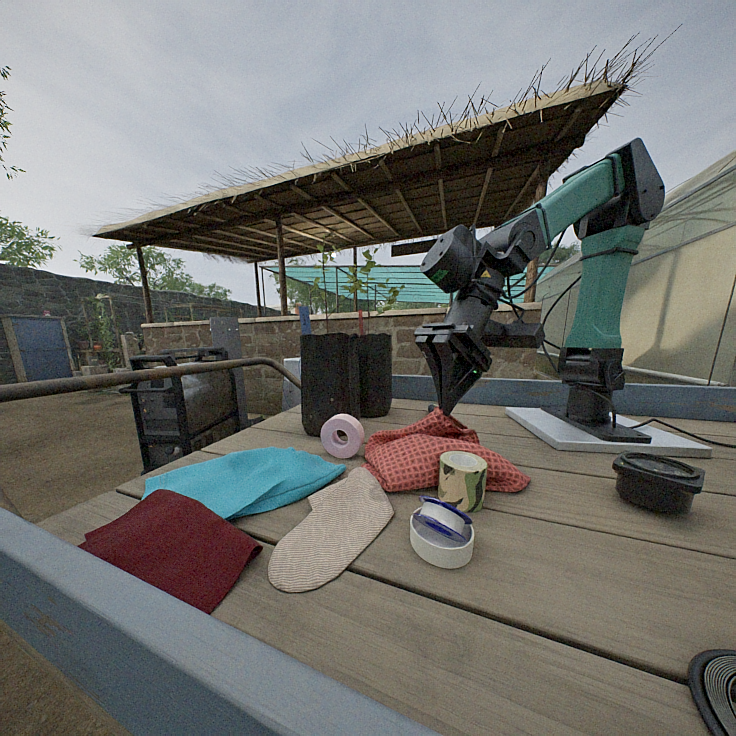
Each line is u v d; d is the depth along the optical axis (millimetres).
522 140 1904
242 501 282
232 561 215
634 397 599
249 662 94
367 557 227
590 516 274
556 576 206
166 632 104
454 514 221
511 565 217
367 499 291
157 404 1579
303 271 8920
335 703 83
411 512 284
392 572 212
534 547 235
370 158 1979
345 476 361
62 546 149
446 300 13533
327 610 184
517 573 209
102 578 129
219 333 2184
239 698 85
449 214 3646
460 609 183
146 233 3425
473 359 348
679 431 467
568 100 1530
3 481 1802
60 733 635
